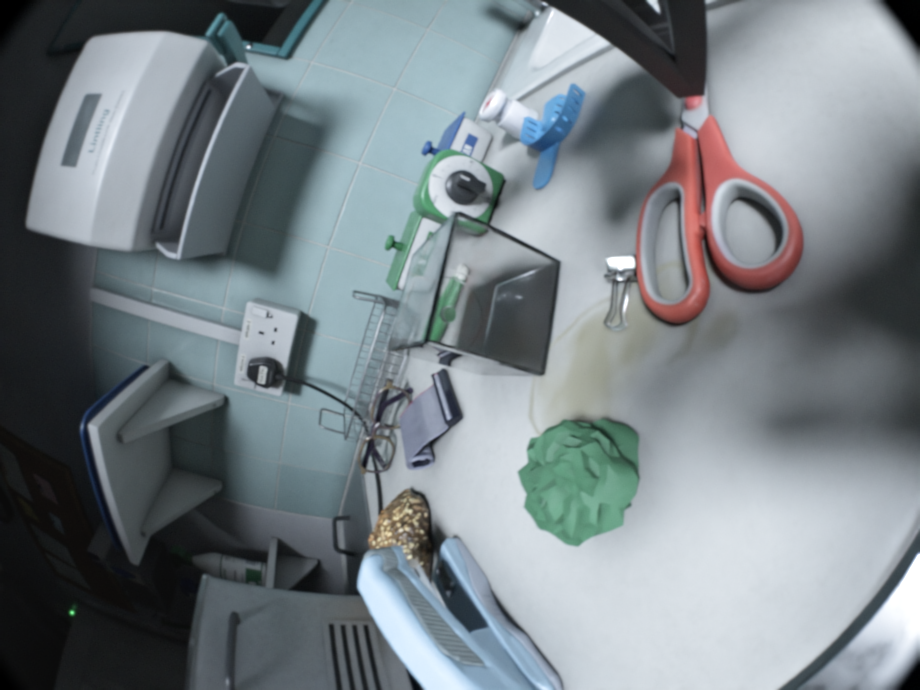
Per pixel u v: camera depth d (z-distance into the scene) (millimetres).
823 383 56
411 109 431
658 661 69
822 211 56
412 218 417
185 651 658
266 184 407
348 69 373
